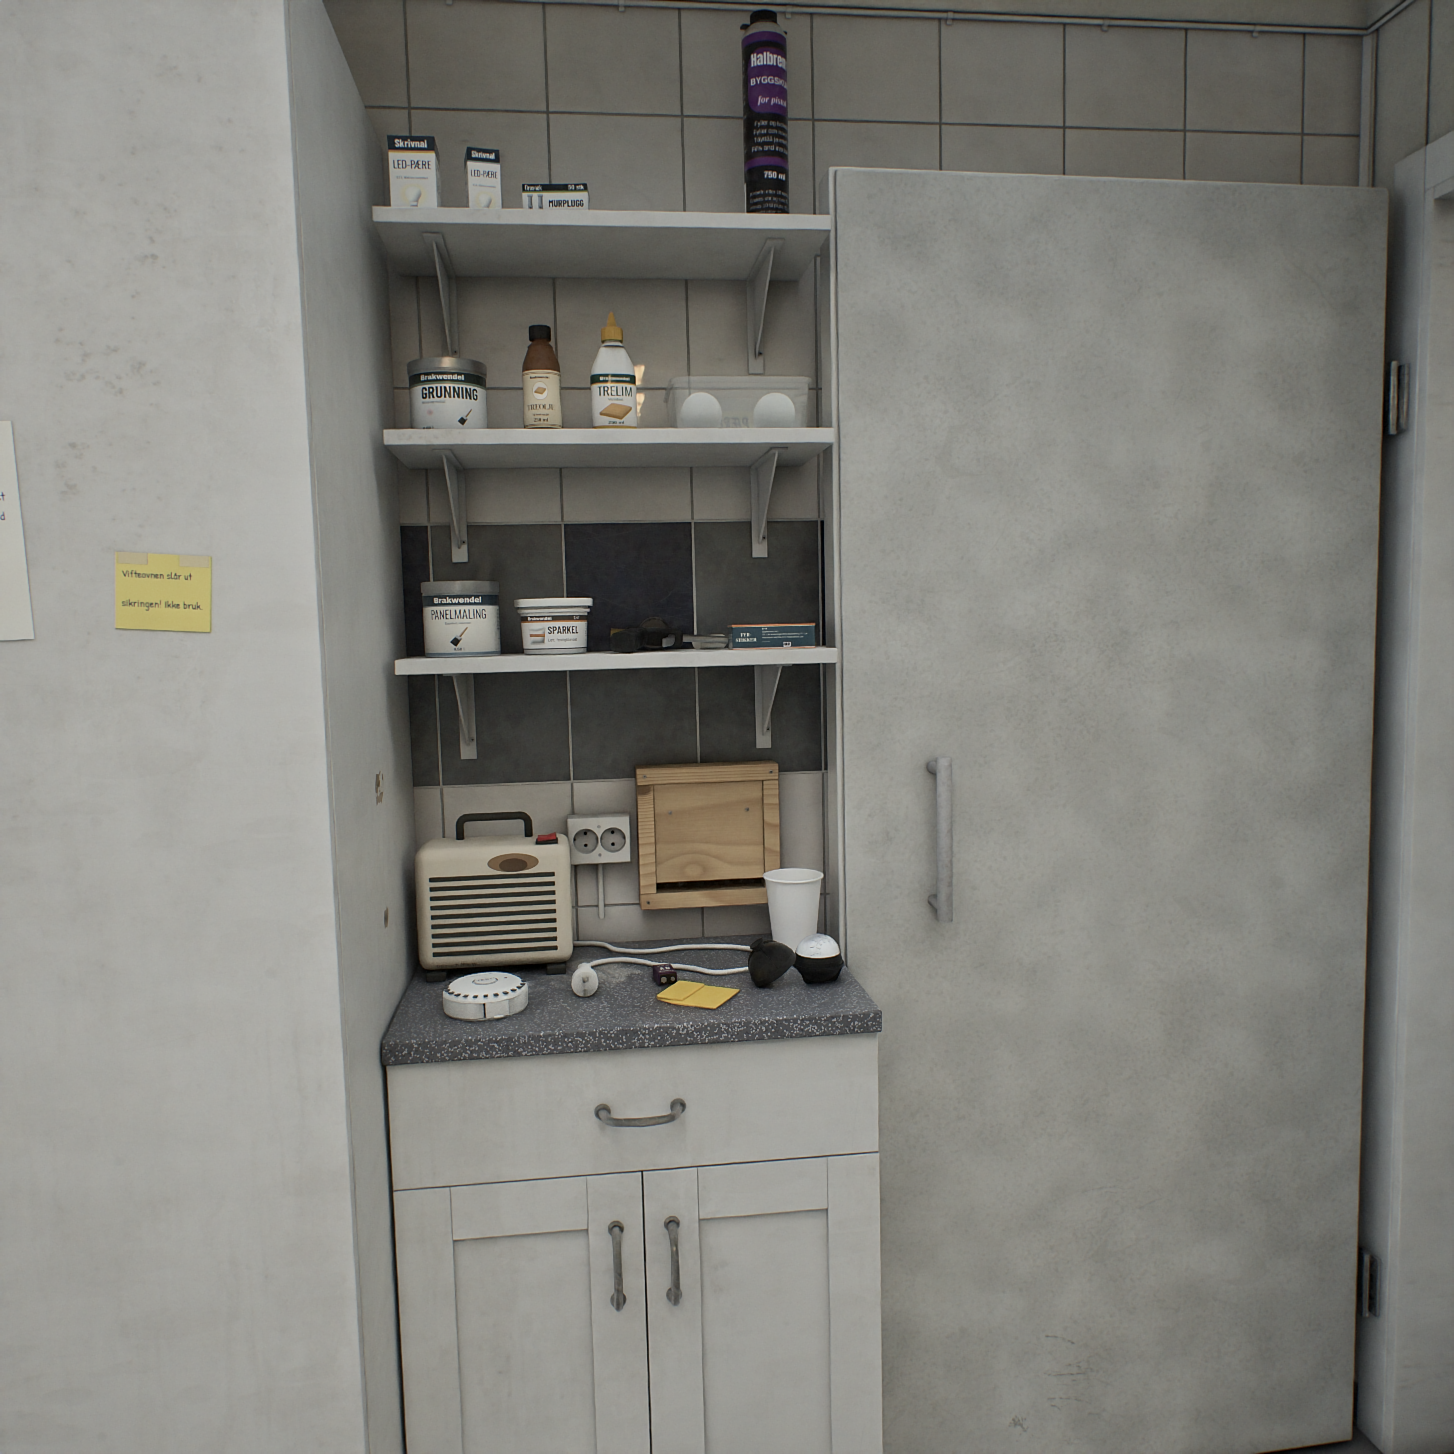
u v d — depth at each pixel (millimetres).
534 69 1700
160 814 1164
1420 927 1815
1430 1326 1883
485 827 1792
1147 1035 1799
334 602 1237
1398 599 1807
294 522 1154
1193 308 1704
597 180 1725
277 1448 1238
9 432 1113
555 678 1784
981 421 1669
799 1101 1492
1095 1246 1818
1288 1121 1852
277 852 1181
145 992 1178
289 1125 1208
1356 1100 1869
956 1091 1757
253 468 1145
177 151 1110
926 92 1773
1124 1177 1815
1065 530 1704
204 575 1147
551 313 1734
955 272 1643
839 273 1618
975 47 1776
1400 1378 1885
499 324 1727
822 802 1856
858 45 1754
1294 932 1823
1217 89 1828
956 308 1648
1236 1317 1870
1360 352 1752
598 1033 1435
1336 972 1842
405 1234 1445
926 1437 1801
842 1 1735
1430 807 1798
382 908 1464
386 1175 1426
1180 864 1782
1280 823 1802
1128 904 1774
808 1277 1524
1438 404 1739
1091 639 1726
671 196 1740
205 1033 1189
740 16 1729
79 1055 1175
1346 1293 1898
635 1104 1466
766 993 1555
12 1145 1175
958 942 1736
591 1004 1527
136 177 1108
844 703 1675
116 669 1146
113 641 1143
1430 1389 1894
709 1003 1508
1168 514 1727
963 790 1715
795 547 1812
